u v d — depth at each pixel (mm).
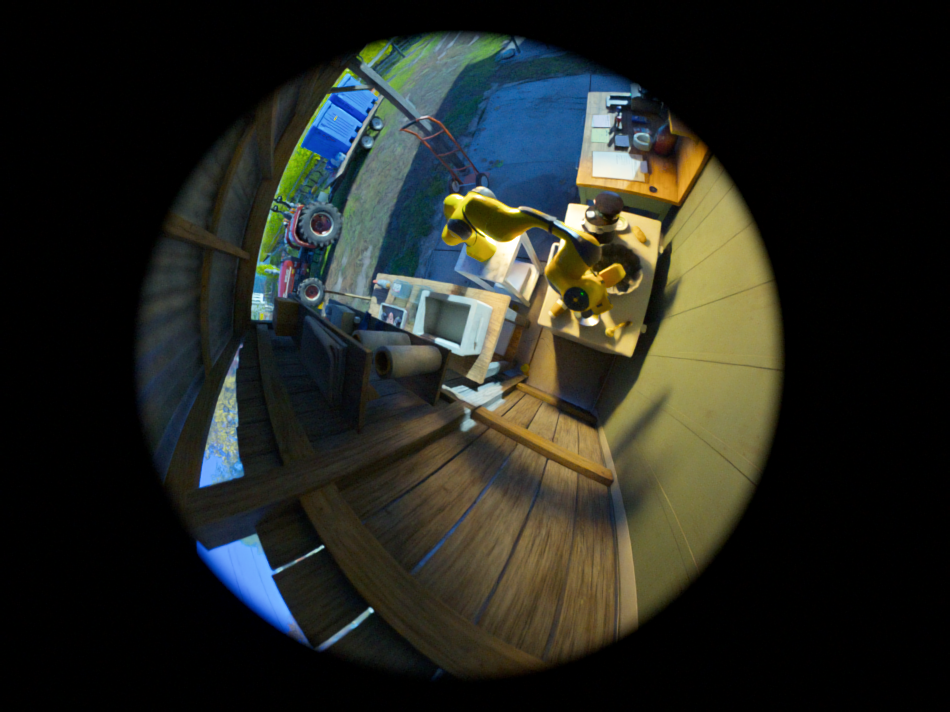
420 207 2523
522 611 178
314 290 4406
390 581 187
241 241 806
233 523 146
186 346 332
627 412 743
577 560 283
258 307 16888
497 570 264
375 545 241
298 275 4166
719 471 149
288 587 123
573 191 1406
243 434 341
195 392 389
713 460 175
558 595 204
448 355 761
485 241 1015
